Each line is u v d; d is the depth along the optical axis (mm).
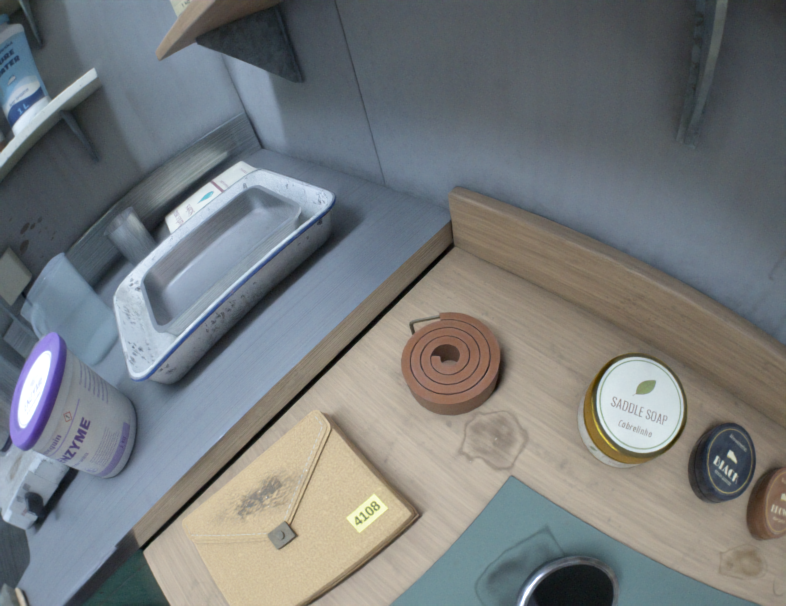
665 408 192
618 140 196
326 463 236
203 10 142
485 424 261
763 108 93
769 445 157
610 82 169
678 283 217
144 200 513
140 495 210
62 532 161
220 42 288
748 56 81
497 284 355
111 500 203
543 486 217
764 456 153
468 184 346
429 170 373
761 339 162
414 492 234
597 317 303
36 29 154
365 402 295
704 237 184
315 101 423
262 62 344
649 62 138
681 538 148
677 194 184
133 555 193
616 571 150
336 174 500
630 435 189
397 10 233
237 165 593
